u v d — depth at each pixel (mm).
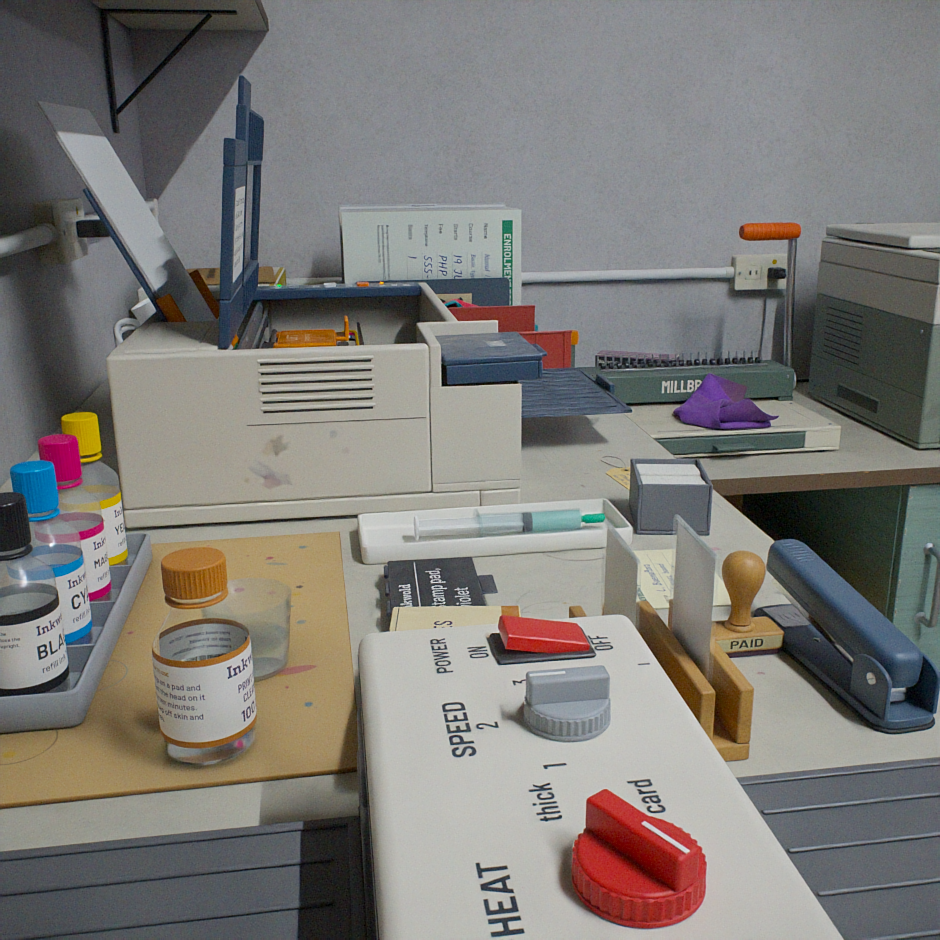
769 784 421
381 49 1833
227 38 1789
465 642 427
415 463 855
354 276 1656
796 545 643
